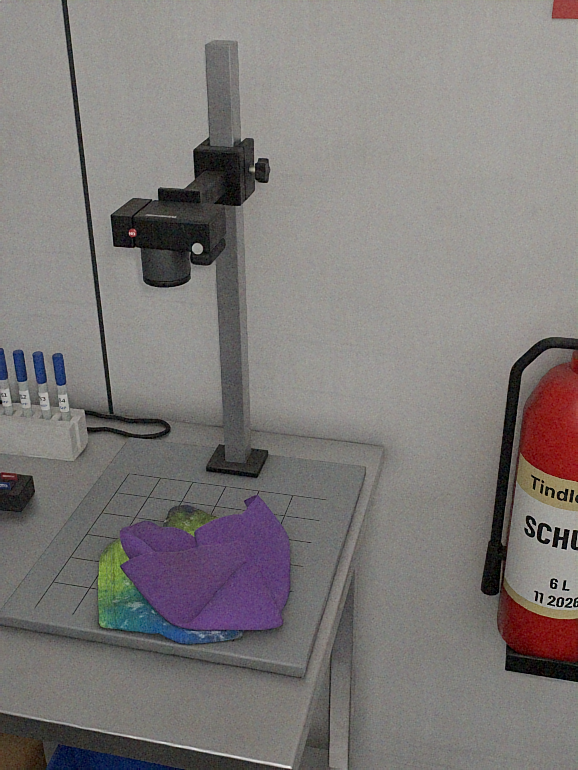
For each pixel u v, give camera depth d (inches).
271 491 52.84
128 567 45.70
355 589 61.24
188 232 38.75
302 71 49.14
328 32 47.91
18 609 44.39
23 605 44.64
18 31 51.75
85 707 39.99
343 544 49.09
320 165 51.27
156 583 44.52
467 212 50.56
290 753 37.79
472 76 47.27
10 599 45.02
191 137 52.26
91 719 39.41
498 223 50.44
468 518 59.75
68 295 59.01
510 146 48.42
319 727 71.91
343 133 50.15
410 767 71.61
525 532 52.48
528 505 51.67
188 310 57.47
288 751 37.88
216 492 52.79
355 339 55.71
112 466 55.23
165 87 51.27
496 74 46.95
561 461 49.02
